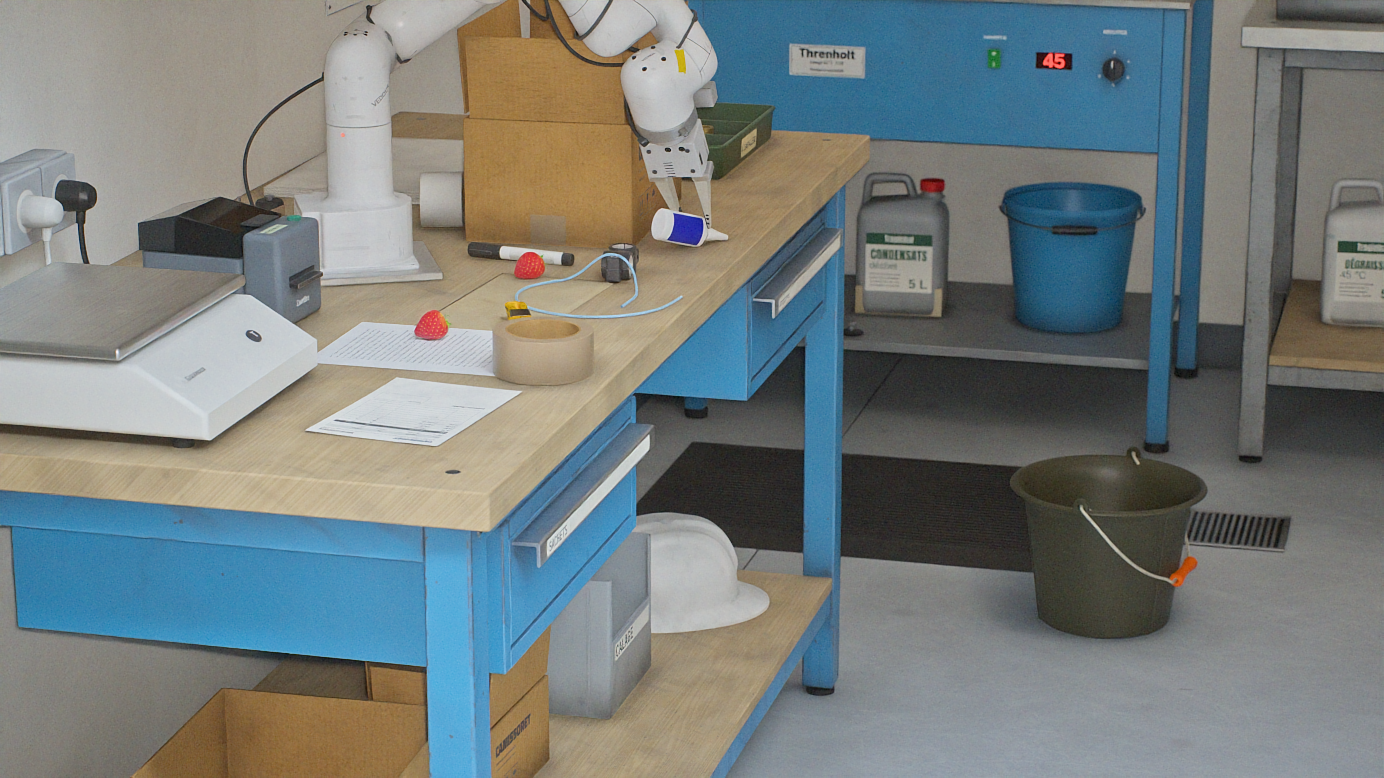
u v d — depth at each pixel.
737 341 4.033
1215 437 6.079
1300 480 5.808
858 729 4.617
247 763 3.665
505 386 3.244
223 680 4.247
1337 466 5.894
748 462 5.872
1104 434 6.099
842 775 4.449
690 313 3.587
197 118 4.025
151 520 3.031
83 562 3.186
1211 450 5.994
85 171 3.713
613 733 4.083
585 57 3.782
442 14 3.760
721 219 4.013
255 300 3.275
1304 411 6.255
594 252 3.833
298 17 4.340
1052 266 6.111
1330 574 5.293
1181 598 5.176
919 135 5.923
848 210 6.690
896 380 6.479
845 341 6.109
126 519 3.038
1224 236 6.493
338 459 2.993
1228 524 5.549
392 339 3.425
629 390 3.350
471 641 2.972
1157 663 4.883
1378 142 6.356
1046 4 5.790
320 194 3.765
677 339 3.537
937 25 5.855
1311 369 5.836
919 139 5.925
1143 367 5.966
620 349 3.388
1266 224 5.777
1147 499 5.136
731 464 5.866
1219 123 6.430
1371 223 5.986
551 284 3.671
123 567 3.176
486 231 3.883
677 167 3.753
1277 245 6.378
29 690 3.666
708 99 3.765
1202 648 4.947
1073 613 4.984
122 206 3.822
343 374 3.289
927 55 5.876
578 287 3.657
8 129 3.512
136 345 3.032
